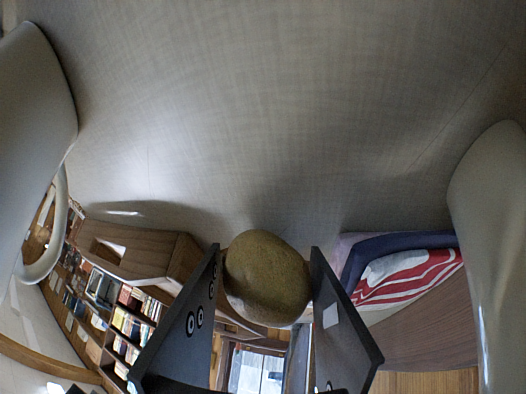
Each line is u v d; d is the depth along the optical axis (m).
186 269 0.125
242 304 0.082
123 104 0.060
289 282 0.082
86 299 2.139
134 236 0.141
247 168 0.078
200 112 0.062
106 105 0.060
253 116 0.061
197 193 0.096
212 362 1.712
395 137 0.054
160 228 0.138
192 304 0.061
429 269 0.092
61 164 0.063
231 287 0.084
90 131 0.072
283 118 0.059
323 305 0.076
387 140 0.056
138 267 0.122
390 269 0.081
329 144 0.063
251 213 0.100
